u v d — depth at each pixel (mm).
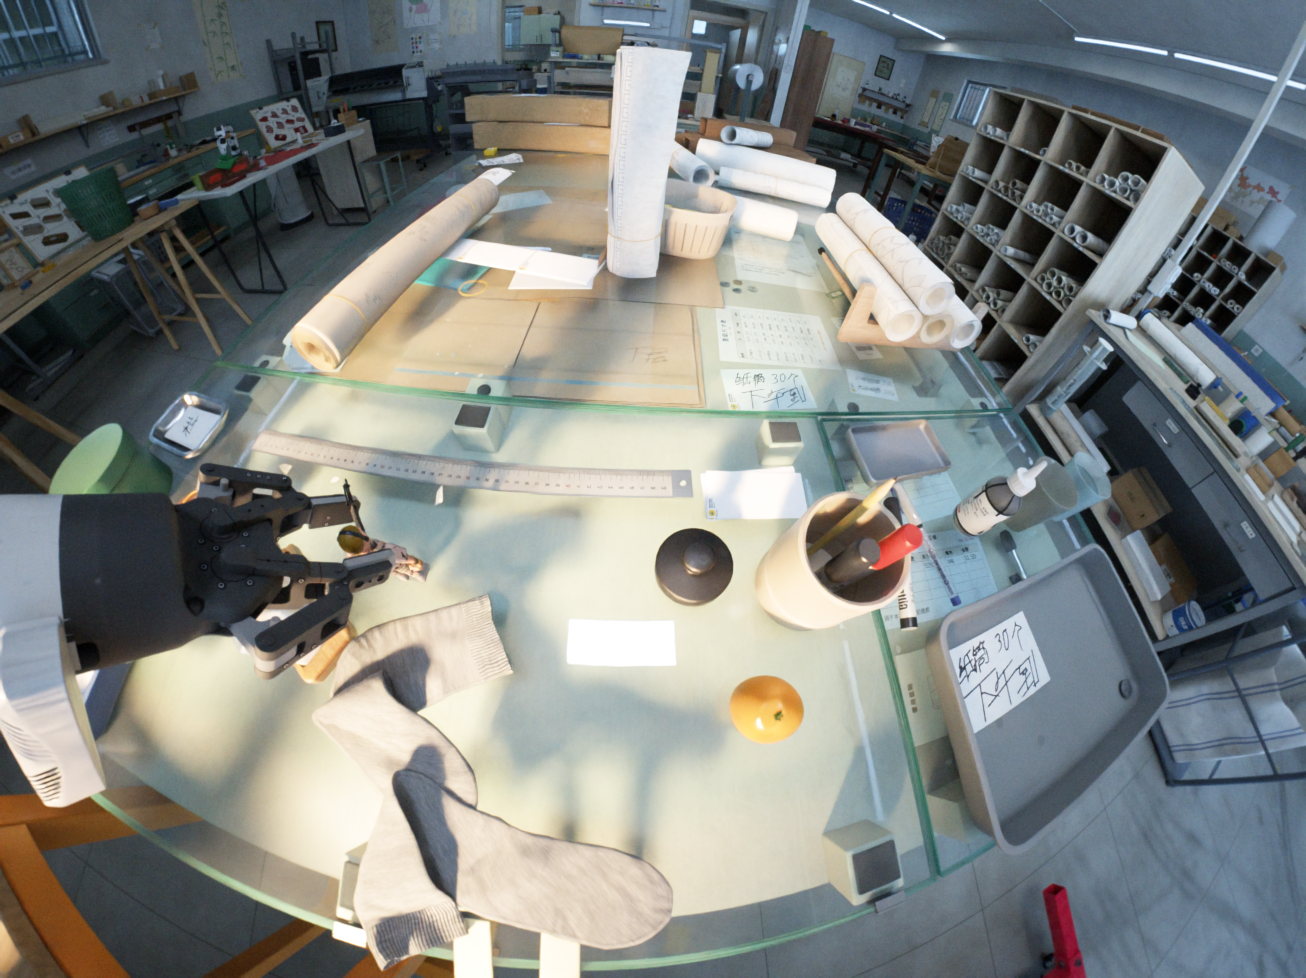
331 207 2282
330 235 1940
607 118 1078
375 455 276
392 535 273
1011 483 279
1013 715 179
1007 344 1818
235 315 1192
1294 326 1098
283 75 2094
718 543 276
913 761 166
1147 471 1049
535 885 79
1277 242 1121
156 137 983
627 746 196
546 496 354
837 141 7595
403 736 124
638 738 202
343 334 324
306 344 298
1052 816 92
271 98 2055
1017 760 148
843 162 6504
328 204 2323
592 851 105
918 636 289
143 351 788
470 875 73
